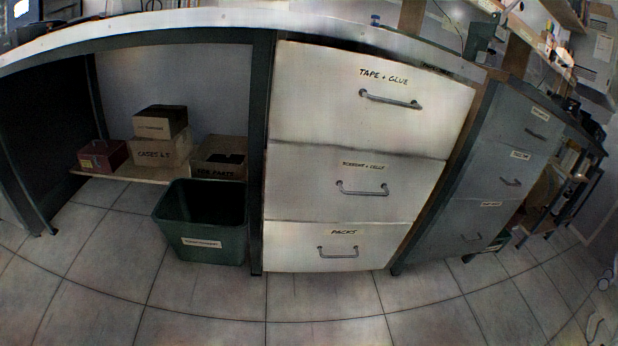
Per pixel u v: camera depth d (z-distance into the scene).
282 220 0.527
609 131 0.721
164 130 0.778
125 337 0.400
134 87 0.867
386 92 0.364
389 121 0.397
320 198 0.490
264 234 0.545
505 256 0.852
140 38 0.286
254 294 0.637
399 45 0.310
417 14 0.642
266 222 0.520
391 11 0.785
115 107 0.903
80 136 0.799
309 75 0.341
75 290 0.441
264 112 0.393
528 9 0.688
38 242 0.500
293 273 0.731
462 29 0.796
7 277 0.304
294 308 0.616
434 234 0.604
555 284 0.646
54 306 0.357
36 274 0.398
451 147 0.440
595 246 0.789
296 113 0.377
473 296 0.664
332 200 0.496
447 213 0.553
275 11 0.273
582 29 0.520
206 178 0.737
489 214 0.594
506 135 0.418
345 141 0.415
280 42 0.307
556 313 0.500
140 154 0.800
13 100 0.355
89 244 0.607
